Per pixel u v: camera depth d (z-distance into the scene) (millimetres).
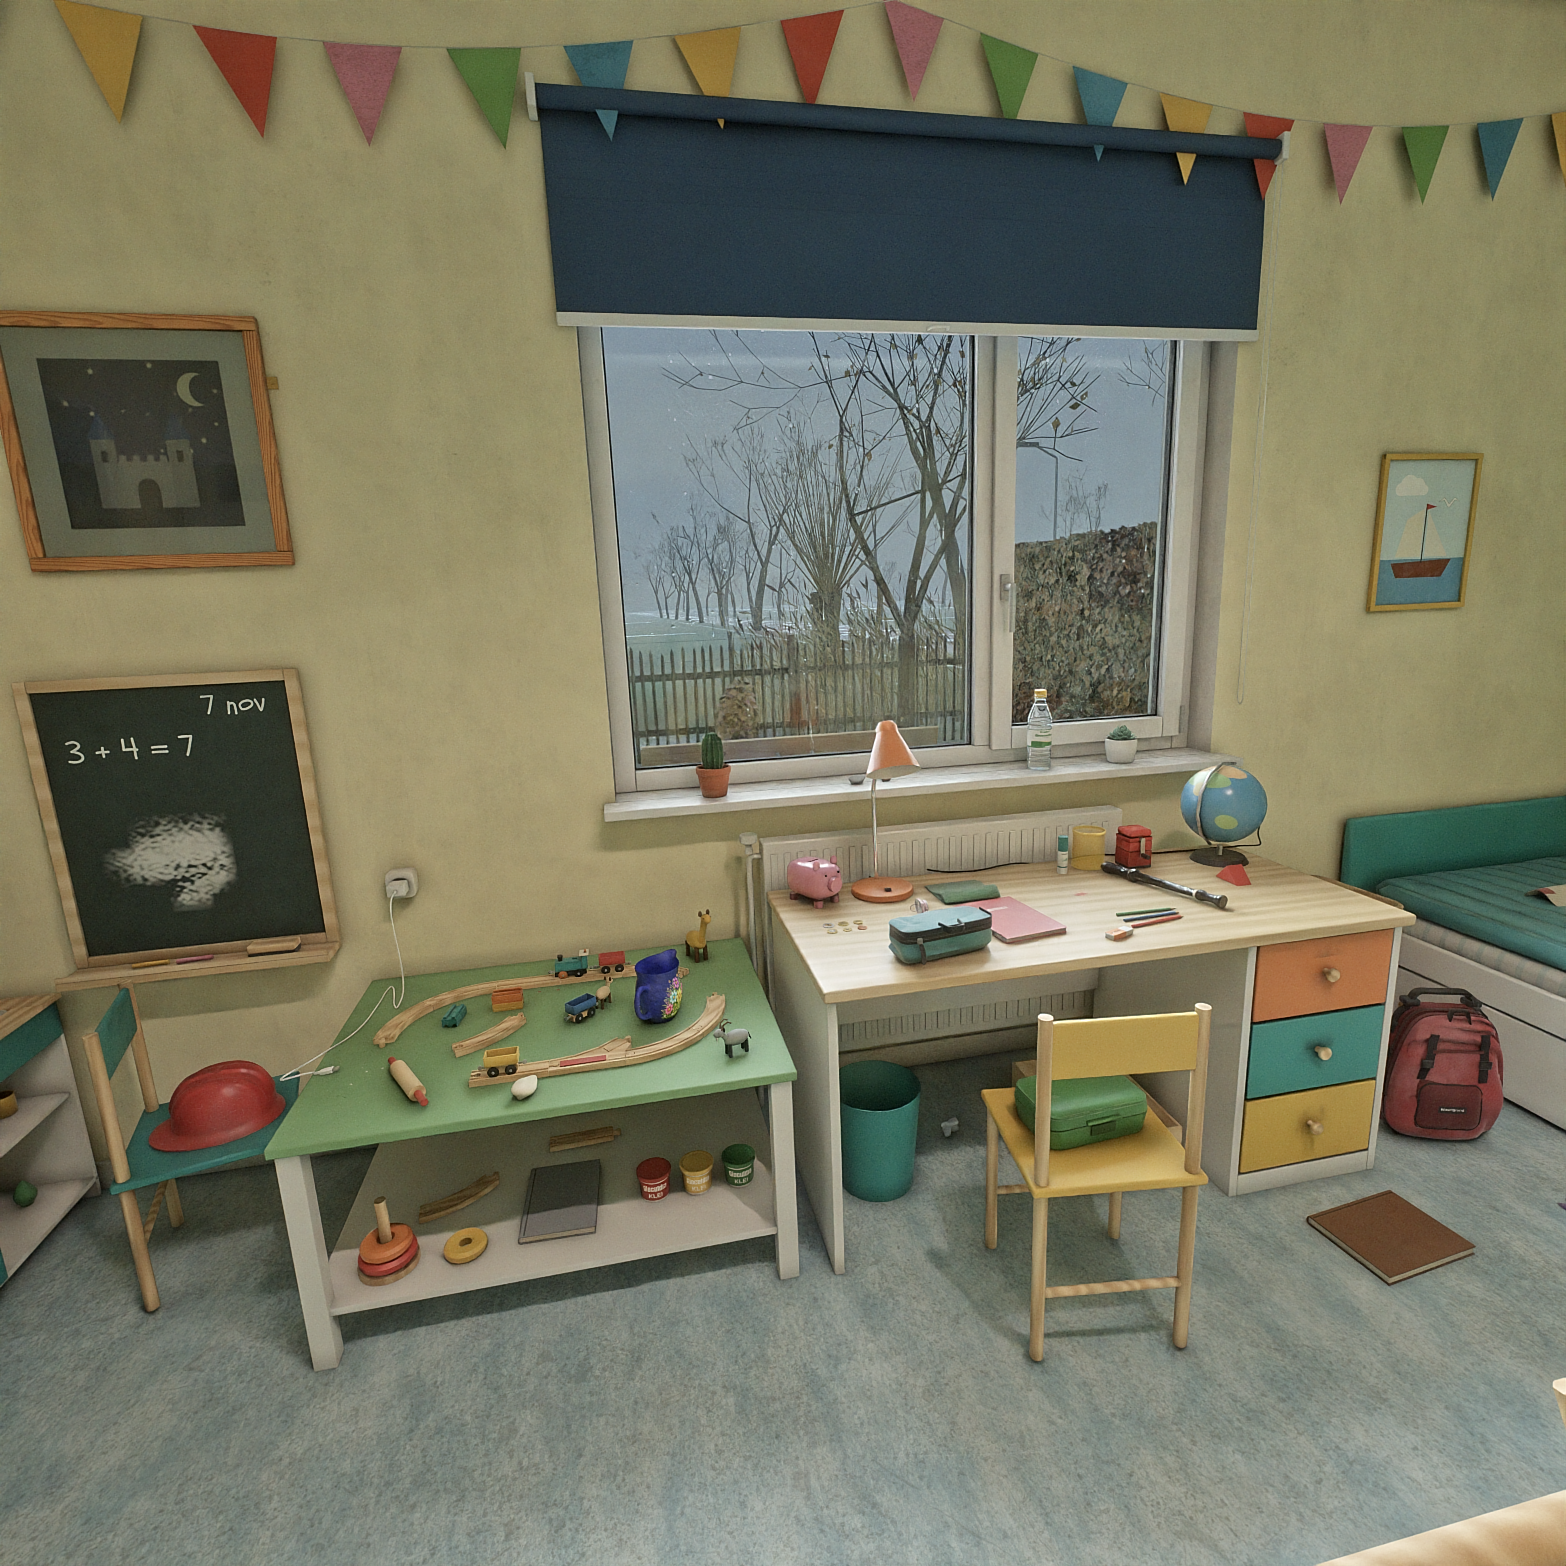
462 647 1959
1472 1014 1932
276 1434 1395
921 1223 1808
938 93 1931
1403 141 2180
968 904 1902
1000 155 1973
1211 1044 1862
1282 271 2183
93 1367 1536
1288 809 2520
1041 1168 1380
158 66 1636
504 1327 1587
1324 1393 1393
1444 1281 1605
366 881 2019
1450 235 2259
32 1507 1294
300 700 1883
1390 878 2587
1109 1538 1193
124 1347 1576
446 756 1999
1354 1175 1900
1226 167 2087
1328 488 2334
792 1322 1572
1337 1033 1815
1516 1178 1870
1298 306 2211
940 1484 1274
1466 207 2252
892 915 1887
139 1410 1448
